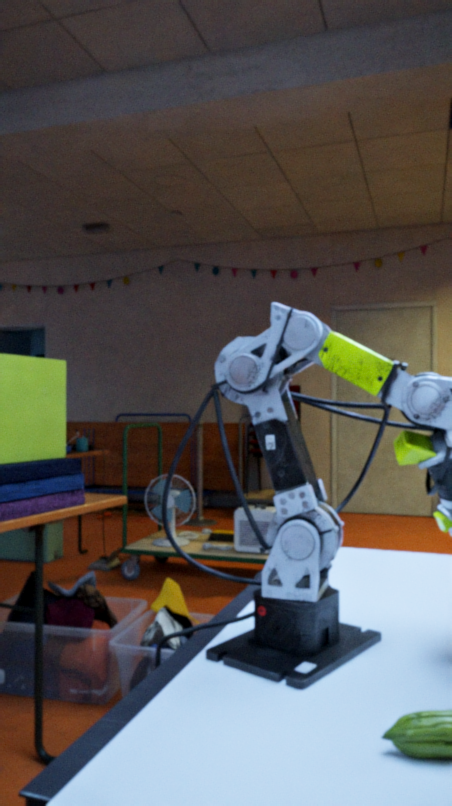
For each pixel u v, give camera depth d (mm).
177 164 4717
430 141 4314
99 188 5227
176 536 3957
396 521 5936
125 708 584
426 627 793
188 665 675
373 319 6371
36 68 3392
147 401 7135
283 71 3122
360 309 6410
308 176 4960
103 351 7317
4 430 1717
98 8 2886
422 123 4043
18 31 3061
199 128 3556
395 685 626
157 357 7103
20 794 456
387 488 6308
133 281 7208
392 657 697
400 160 4642
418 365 6230
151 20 2975
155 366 7110
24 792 456
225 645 707
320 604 685
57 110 3523
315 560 676
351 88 3114
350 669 665
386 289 6333
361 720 555
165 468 6743
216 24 3006
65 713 2178
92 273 7374
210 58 3243
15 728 2075
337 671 660
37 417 1836
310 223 6212
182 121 3470
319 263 6546
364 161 4661
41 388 1852
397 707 580
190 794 448
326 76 3056
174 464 741
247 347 705
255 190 5276
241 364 706
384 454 6321
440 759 493
